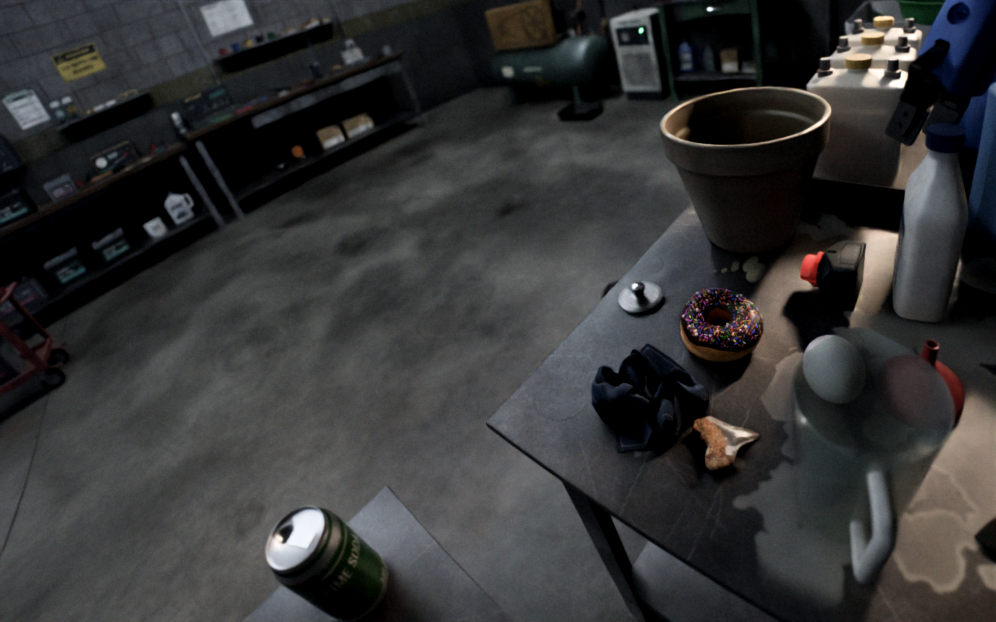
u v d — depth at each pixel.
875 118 0.698
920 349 0.479
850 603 0.299
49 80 2.987
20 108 2.866
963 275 0.553
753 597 0.321
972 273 0.552
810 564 0.331
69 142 3.163
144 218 3.701
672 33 4.020
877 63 0.796
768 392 0.485
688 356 0.556
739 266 0.682
